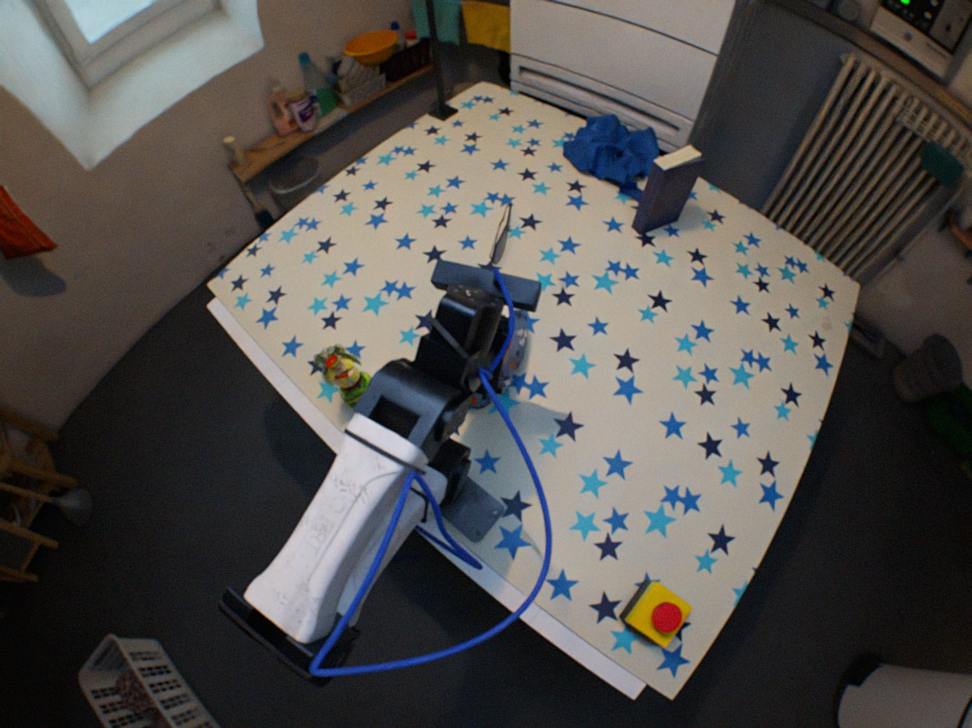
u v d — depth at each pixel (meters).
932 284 1.273
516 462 0.626
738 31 0.761
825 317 0.714
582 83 1.019
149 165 1.358
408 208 0.861
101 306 1.534
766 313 0.722
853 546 1.263
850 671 1.028
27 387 1.343
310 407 0.678
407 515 0.423
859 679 0.957
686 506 0.582
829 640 1.114
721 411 0.644
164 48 1.284
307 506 1.458
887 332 1.637
